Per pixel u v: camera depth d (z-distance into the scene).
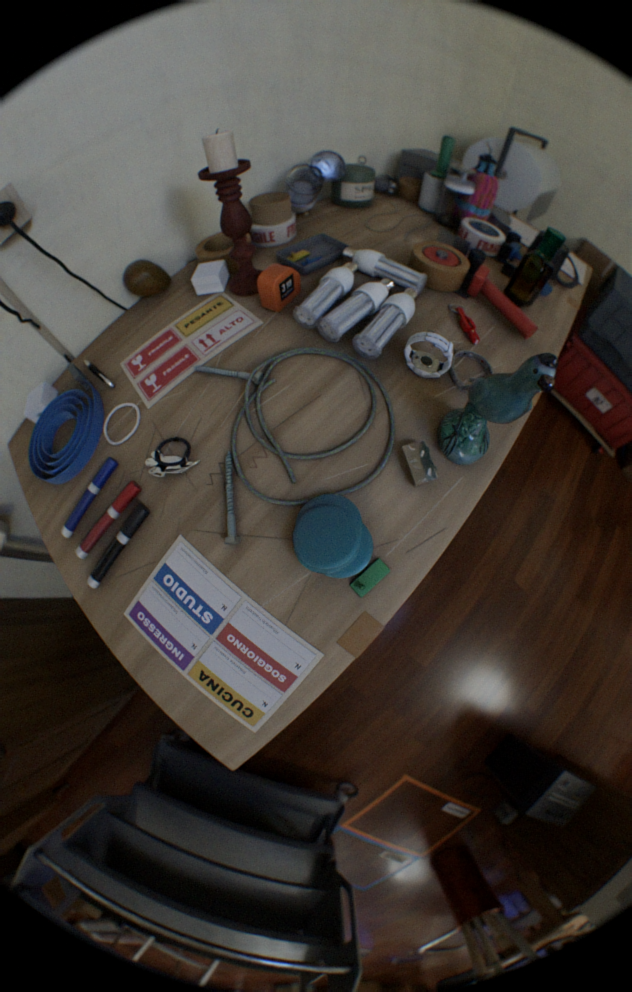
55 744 0.429
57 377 0.419
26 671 0.430
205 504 0.348
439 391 0.392
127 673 0.793
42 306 0.298
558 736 0.849
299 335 0.413
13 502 0.462
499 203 0.668
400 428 0.375
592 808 0.417
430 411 0.383
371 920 0.487
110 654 0.800
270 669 0.299
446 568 1.070
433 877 0.620
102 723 0.712
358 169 0.440
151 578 0.322
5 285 0.208
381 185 0.543
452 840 0.711
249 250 0.369
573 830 0.391
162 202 0.329
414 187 0.520
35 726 0.330
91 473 0.356
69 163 0.142
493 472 0.363
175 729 0.881
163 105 0.151
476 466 0.364
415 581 0.328
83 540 0.315
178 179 0.308
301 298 0.436
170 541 0.335
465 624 1.014
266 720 0.283
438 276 0.415
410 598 1.042
